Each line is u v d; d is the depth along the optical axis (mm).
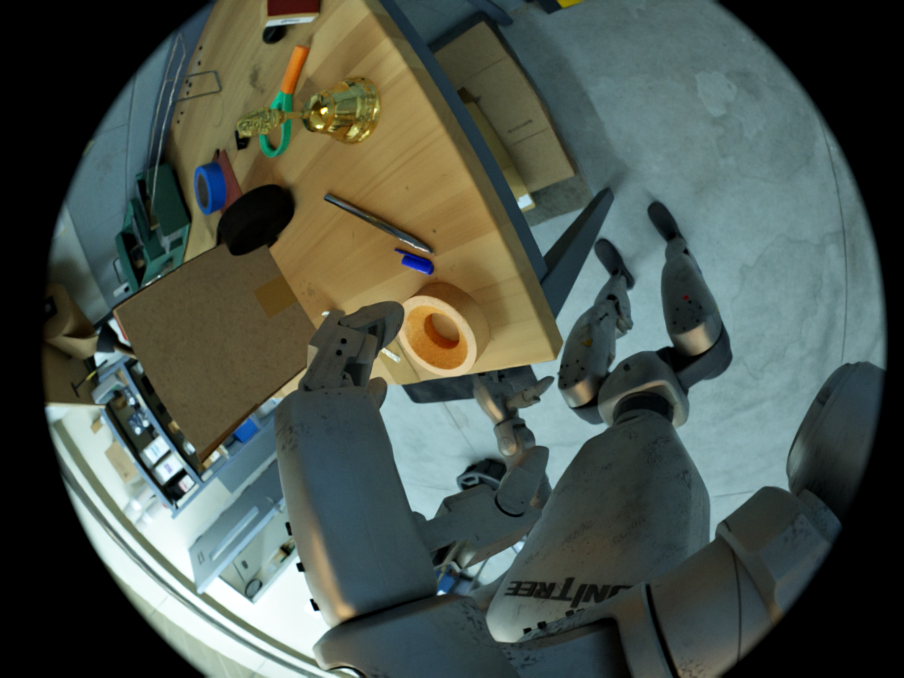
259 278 419
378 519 81
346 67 229
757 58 403
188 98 261
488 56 703
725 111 588
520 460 153
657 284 1021
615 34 618
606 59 689
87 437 1300
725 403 1076
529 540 312
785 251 690
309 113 213
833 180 446
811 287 671
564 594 210
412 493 2969
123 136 330
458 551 111
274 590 2320
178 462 1783
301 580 2596
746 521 58
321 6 189
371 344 147
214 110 339
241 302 392
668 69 610
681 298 446
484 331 312
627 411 415
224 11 214
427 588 76
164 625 1114
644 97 710
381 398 211
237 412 356
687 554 183
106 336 647
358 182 299
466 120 284
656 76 646
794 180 555
